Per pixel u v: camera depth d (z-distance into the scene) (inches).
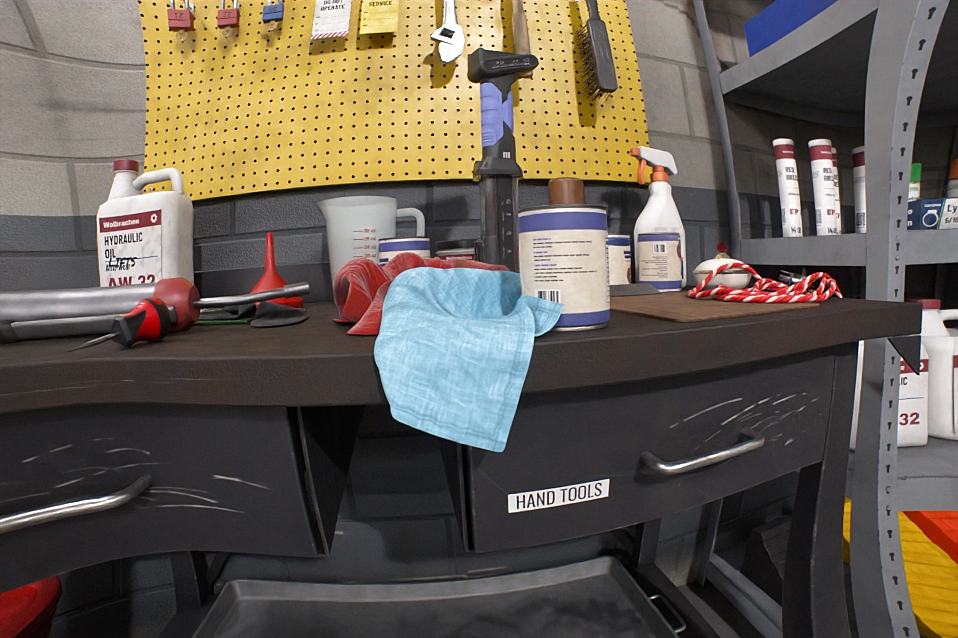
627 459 15.28
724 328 14.29
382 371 12.01
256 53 31.66
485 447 12.39
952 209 26.23
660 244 29.11
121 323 12.56
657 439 15.43
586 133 36.62
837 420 17.80
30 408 10.83
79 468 12.16
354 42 33.05
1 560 12.08
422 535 37.41
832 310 15.53
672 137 38.86
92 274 31.12
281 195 33.89
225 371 11.84
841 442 17.98
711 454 14.20
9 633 25.01
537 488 14.80
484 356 12.91
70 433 12.05
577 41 36.02
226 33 29.56
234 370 11.89
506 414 12.74
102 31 30.13
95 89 30.25
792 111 41.06
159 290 16.69
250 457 13.20
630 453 15.28
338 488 18.79
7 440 11.82
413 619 32.10
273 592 33.03
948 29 29.40
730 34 39.58
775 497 44.29
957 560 37.74
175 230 25.95
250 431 13.17
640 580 35.65
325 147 33.40
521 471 14.66
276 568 35.37
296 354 12.26
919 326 16.38
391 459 36.58
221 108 31.56
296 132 32.91
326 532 14.71
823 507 18.10
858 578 25.39
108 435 12.25
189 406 12.76
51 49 29.75
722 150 39.70
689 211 39.52
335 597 33.96
